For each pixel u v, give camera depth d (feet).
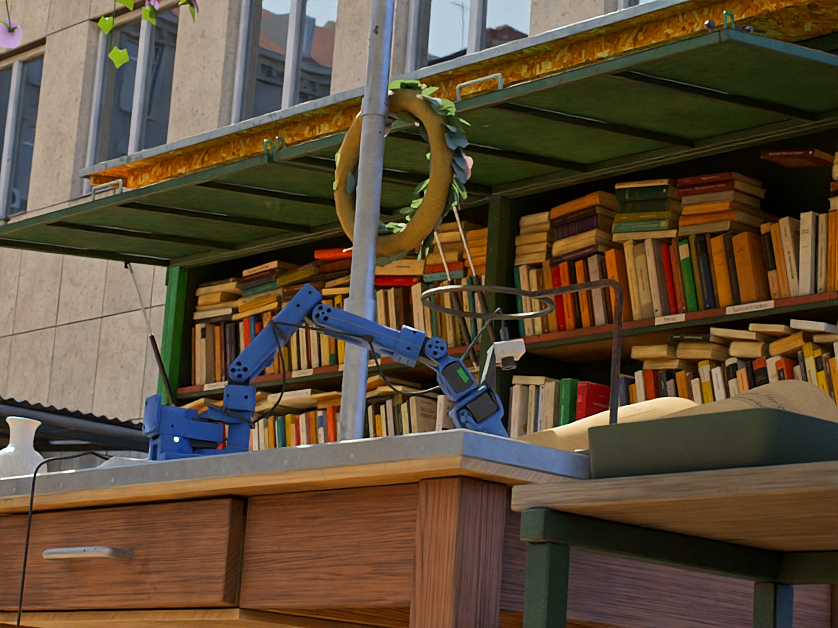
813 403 7.802
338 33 53.071
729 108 16.900
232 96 56.710
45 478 8.031
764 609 5.953
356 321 8.184
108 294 58.547
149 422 8.094
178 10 59.895
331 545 6.926
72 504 7.947
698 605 7.144
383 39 11.977
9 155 65.255
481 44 49.723
